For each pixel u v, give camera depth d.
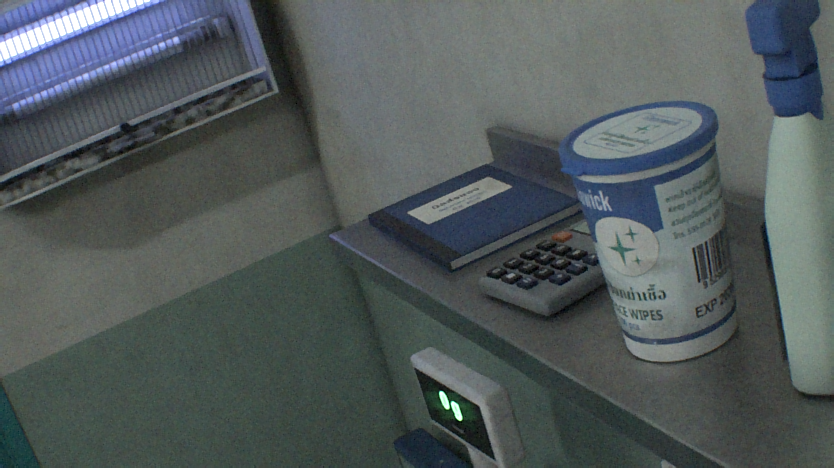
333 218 2.191
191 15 1.995
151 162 2.025
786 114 0.733
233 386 2.174
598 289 1.037
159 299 2.081
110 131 1.843
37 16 1.758
